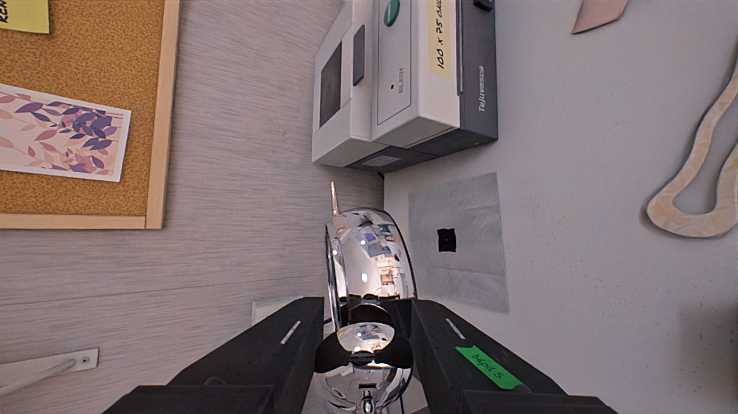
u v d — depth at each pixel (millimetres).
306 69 448
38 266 275
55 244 283
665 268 171
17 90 267
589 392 201
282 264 406
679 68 170
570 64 225
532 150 249
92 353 289
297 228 422
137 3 325
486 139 273
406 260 141
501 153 277
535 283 240
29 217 263
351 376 103
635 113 187
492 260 277
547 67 241
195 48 364
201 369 77
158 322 323
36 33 278
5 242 265
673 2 174
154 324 321
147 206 313
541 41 247
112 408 55
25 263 271
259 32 411
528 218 249
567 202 221
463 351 89
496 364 83
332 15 483
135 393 60
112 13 311
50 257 280
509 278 261
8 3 267
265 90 410
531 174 248
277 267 402
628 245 187
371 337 107
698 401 156
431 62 226
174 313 332
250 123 395
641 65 186
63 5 290
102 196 297
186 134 351
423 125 237
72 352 282
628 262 186
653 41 182
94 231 299
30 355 269
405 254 143
